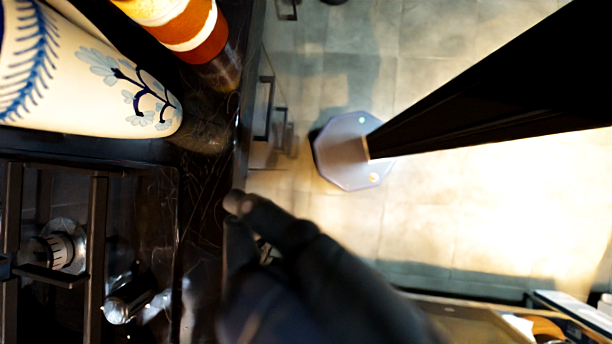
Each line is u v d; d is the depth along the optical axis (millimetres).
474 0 919
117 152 174
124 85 100
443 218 950
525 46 166
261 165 333
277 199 534
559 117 153
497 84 199
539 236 893
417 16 955
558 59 146
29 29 63
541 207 891
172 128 154
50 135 184
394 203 979
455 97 262
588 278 866
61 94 76
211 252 163
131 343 148
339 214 1014
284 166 603
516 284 908
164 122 139
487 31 914
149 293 150
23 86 66
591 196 862
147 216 161
